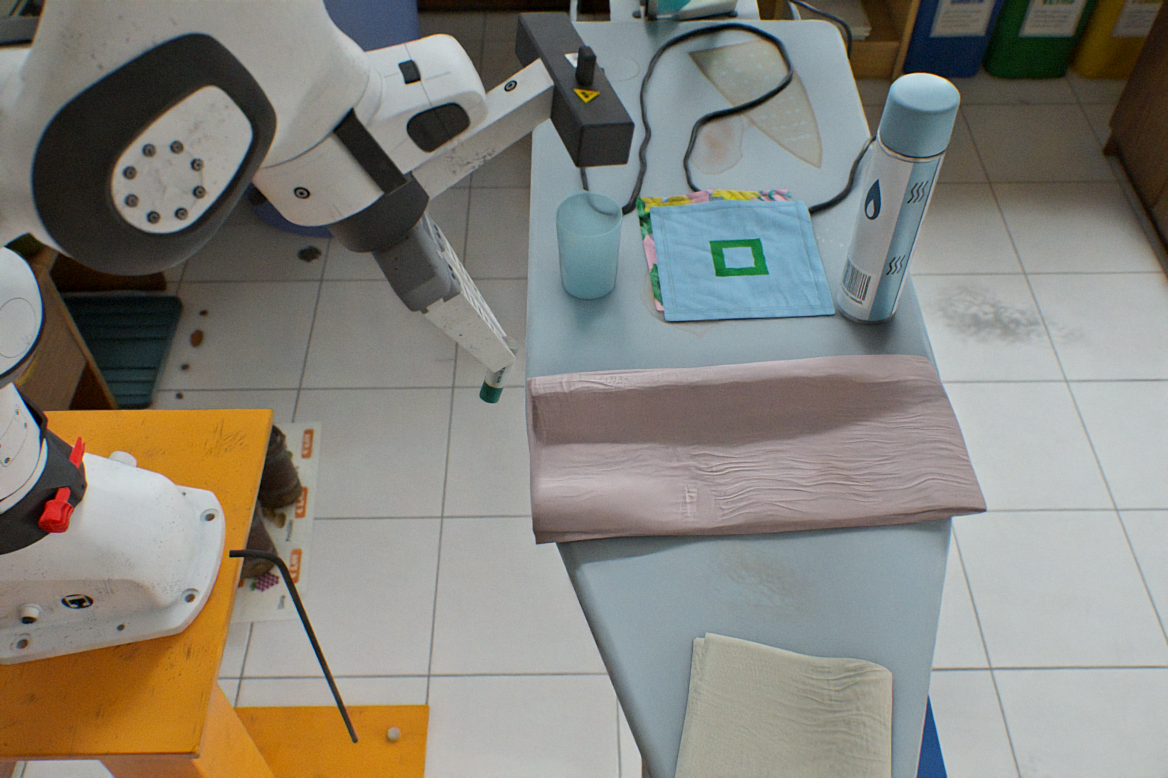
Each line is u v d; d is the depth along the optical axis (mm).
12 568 832
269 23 489
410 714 1699
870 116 2701
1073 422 2082
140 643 889
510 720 1705
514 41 2918
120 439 1023
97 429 1031
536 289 1052
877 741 755
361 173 553
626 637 816
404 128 552
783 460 912
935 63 2763
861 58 2752
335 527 1935
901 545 866
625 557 860
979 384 2143
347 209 563
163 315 2251
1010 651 1778
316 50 515
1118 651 1777
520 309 2278
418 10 2990
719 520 875
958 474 896
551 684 1743
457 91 552
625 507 867
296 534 1924
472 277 2340
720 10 1375
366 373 2166
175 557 898
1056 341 2216
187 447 1017
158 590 884
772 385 932
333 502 1969
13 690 863
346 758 1654
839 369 943
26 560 831
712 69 1285
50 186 447
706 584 844
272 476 1888
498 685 1743
